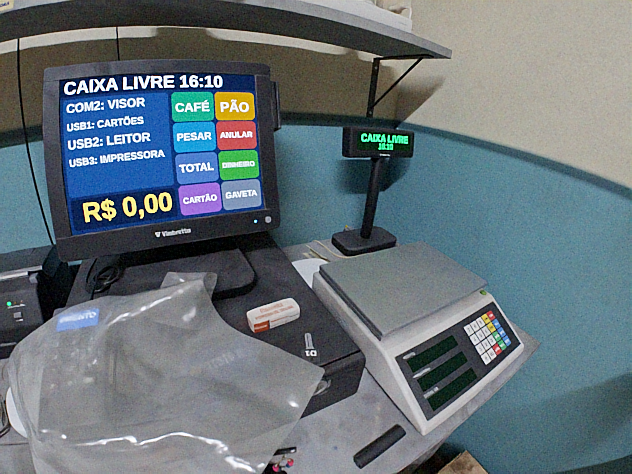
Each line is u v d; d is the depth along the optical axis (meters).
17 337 0.304
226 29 0.490
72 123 0.302
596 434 0.401
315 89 0.692
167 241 0.394
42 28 0.284
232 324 0.374
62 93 0.286
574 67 0.395
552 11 0.392
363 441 0.326
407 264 0.558
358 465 0.294
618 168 0.368
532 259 0.551
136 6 0.300
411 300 0.454
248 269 0.458
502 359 0.423
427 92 0.731
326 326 0.391
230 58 0.559
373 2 0.506
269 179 0.464
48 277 0.385
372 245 0.777
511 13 0.468
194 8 0.345
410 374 0.364
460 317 0.458
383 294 0.463
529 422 0.560
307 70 0.658
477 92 0.599
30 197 0.447
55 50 0.365
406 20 0.489
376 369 0.398
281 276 0.490
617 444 0.351
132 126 0.347
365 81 0.751
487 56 0.551
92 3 0.251
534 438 0.542
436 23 0.645
